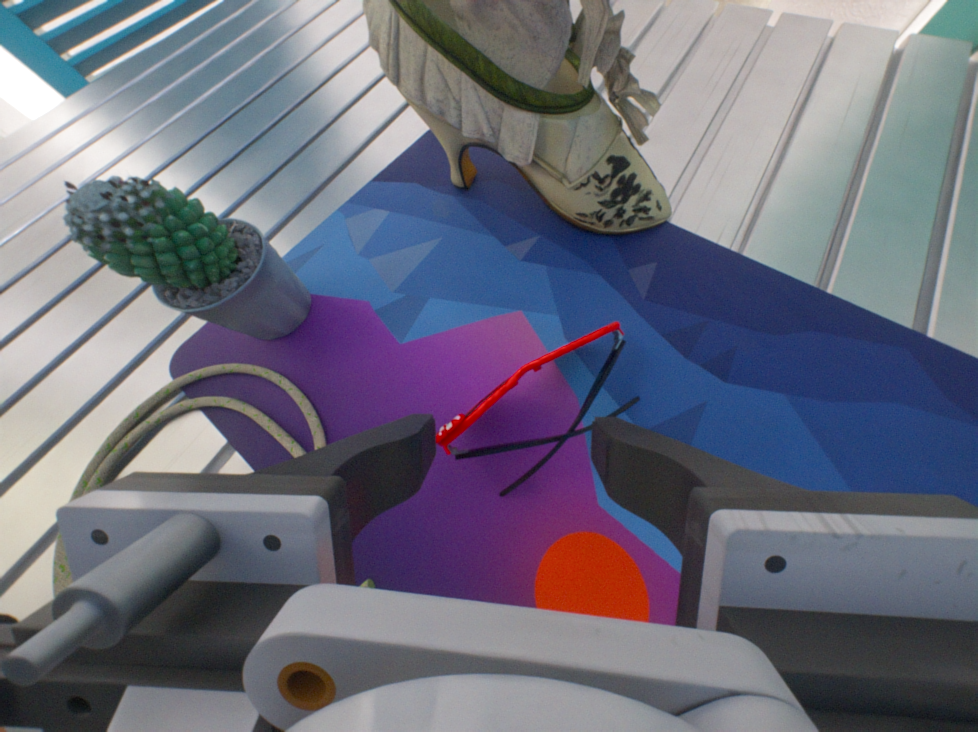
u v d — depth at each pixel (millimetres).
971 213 236
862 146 284
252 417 211
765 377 201
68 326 261
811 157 268
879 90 293
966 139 263
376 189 293
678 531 84
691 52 354
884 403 190
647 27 371
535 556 174
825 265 242
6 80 661
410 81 193
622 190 223
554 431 199
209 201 305
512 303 236
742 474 77
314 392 221
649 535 174
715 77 317
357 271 258
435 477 194
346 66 384
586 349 218
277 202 298
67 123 375
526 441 170
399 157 307
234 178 315
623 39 353
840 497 52
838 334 208
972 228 231
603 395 205
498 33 166
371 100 347
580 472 189
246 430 215
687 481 80
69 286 278
